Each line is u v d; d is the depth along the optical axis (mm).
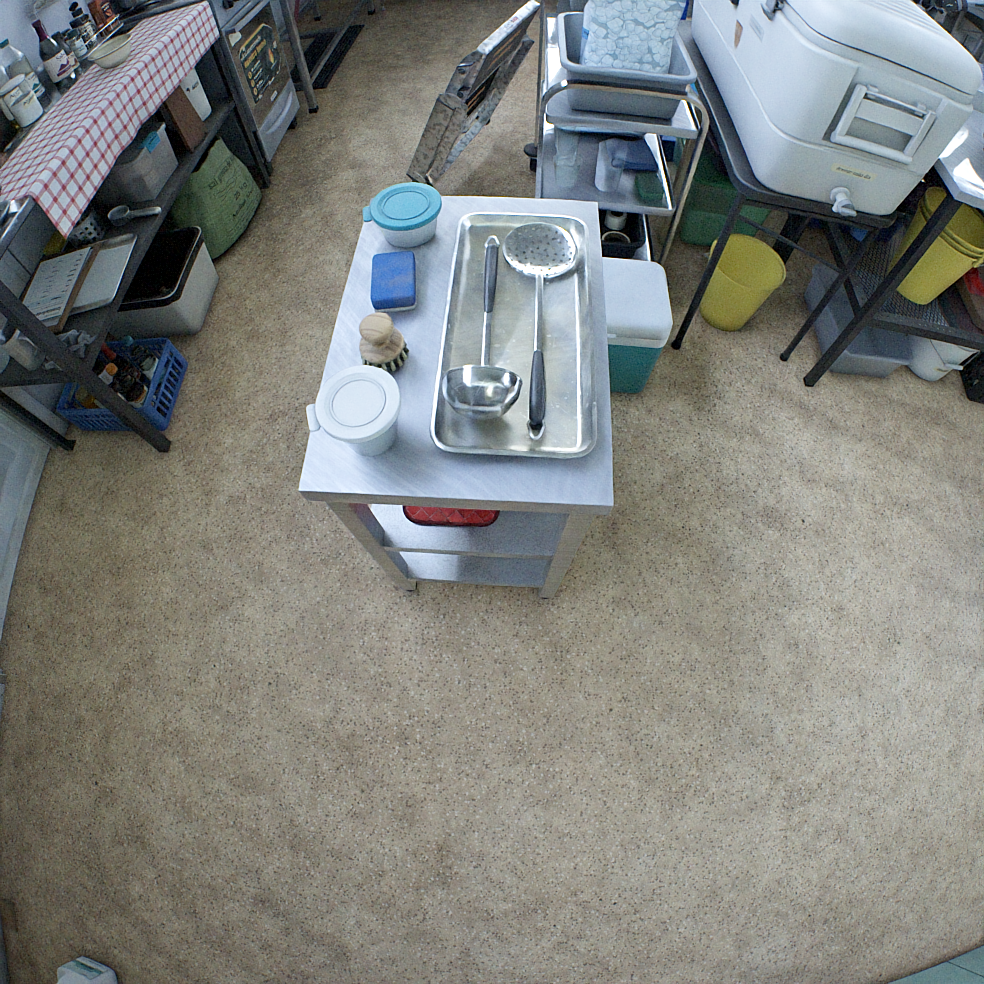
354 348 800
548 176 1436
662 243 1902
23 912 1058
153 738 1302
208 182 1648
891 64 662
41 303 1238
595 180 1431
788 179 994
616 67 1055
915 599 1414
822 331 1701
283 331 1770
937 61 614
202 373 1718
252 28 1709
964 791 1190
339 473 728
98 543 1506
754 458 1583
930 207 1083
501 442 737
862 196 986
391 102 2291
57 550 1497
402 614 1433
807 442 1603
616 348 1444
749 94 986
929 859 1126
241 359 1733
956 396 1676
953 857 1117
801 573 1455
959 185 842
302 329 1770
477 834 1231
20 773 1234
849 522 1507
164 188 1434
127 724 1313
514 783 1277
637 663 1380
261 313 1803
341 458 735
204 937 1101
